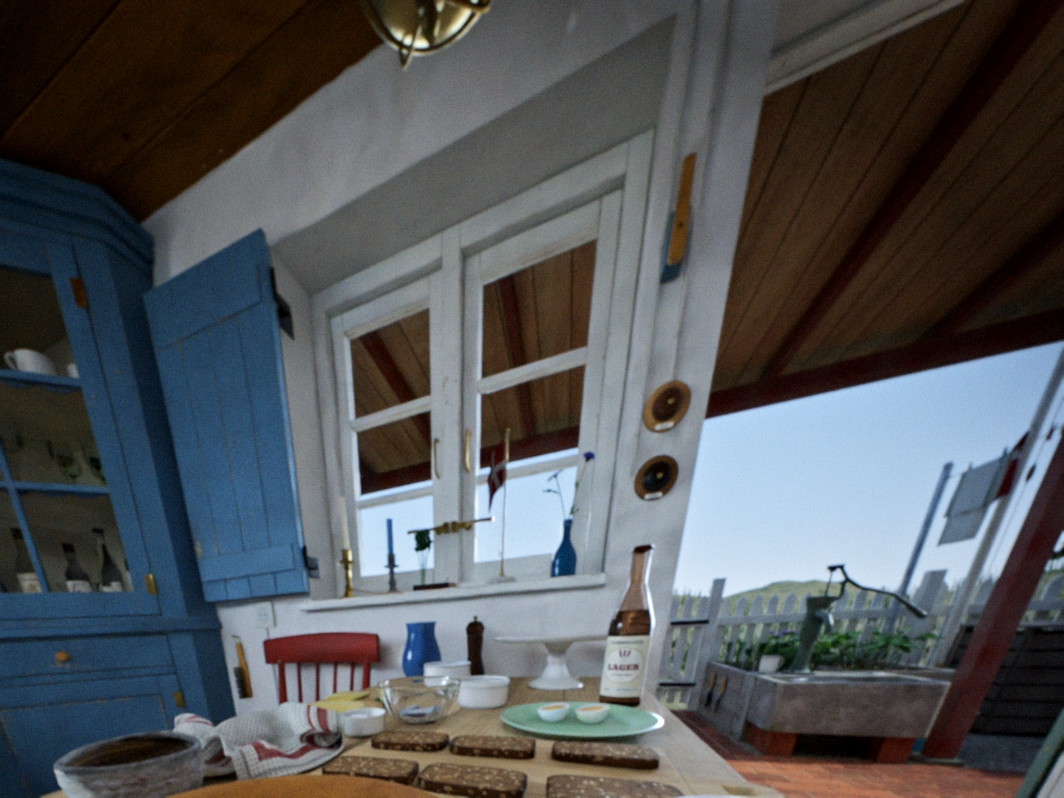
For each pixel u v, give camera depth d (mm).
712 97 623
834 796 1844
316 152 855
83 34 724
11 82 780
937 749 2118
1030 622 2535
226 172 937
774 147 1098
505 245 917
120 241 1007
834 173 1161
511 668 1051
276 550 1146
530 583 936
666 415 751
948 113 1024
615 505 847
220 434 1099
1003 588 1866
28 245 941
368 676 1139
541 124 746
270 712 463
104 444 1094
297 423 1100
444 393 1039
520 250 910
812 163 1136
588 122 747
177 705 1359
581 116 738
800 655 2476
